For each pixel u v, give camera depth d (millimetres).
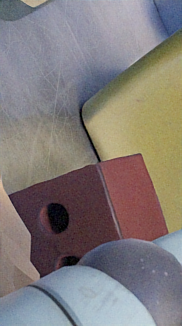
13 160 264
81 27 382
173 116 300
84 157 327
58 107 318
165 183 320
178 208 322
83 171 219
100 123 326
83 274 84
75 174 221
